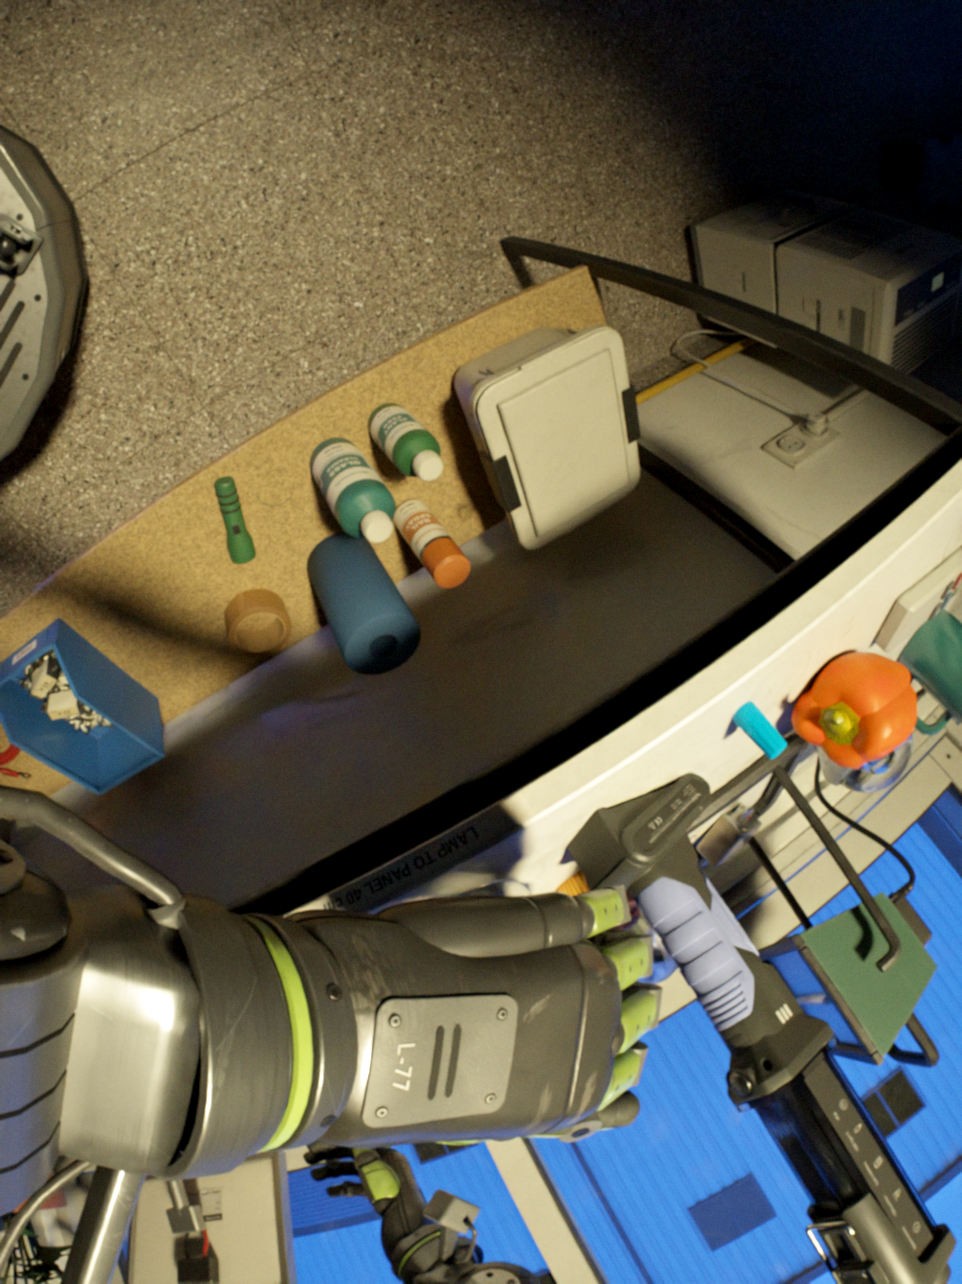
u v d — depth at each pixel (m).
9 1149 0.051
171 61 0.513
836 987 0.282
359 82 0.622
